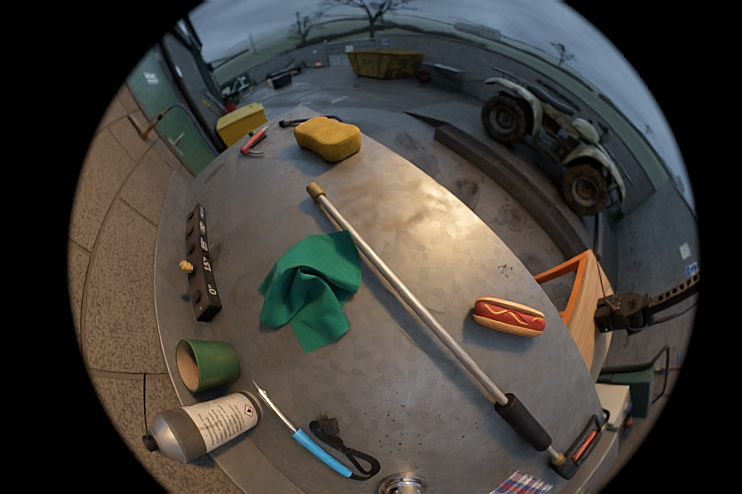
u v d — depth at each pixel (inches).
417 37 77.40
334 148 12.28
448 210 11.93
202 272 8.87
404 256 10.68
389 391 7.95
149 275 6.50
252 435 6.01
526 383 7.47
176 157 14.60
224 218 12.17
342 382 8.11
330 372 8.29
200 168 25.67
